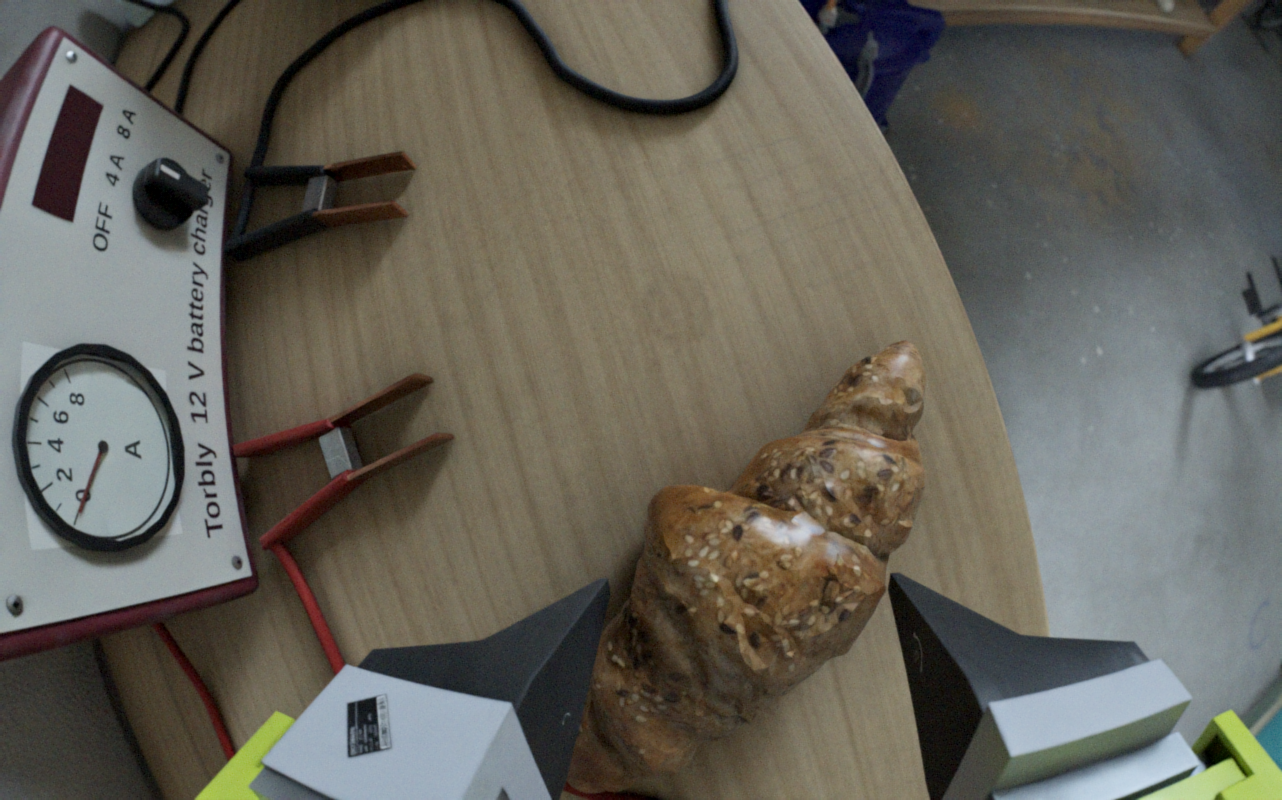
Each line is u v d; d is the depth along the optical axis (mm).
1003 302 1041
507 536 153
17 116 62
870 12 724
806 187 163
